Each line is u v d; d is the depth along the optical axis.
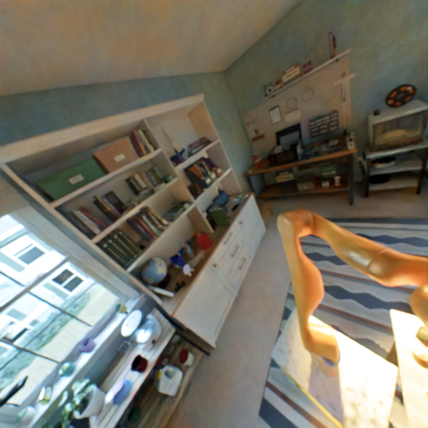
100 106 1.084
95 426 0.773
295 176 2.693
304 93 1.909
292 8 1.526
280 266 1.683
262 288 1.575
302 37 1.631
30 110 0.826
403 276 0.236
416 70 1.351
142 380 0.868
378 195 1.812
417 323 0.462
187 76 1.721
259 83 2.127
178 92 1.619
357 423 0.440
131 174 1.214
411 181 1.595
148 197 1.054
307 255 1.631
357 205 1.846
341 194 2.130
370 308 1.057
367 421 0.435
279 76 1.957
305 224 0.433
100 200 0.872
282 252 1.821
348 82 1.637
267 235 2.175
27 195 0.813
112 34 0.785
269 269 1.718
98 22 0.689
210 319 1.274
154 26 0.881
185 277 1.192
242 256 1.679
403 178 1.678
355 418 0.449
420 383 0.404
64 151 0.810
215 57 1.693
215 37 1.322
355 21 1.376
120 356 1.062
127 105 1.226
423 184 1.631
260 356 1.138
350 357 0.560
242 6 1.115
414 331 0.482
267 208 2.323
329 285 1.303
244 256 1.712
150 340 1.002
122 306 1.141
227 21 1.196
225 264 1.441
